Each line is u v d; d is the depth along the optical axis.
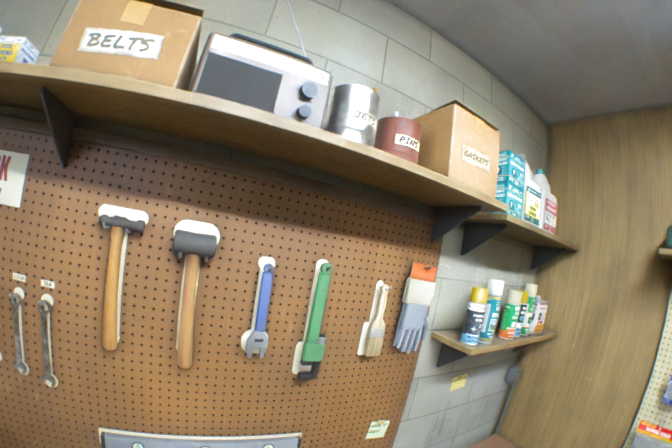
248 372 0.750
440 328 1.078
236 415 0.737
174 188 0.650
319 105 0.600
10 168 0.455
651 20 0.465
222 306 0.715
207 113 0.473
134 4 0.373
